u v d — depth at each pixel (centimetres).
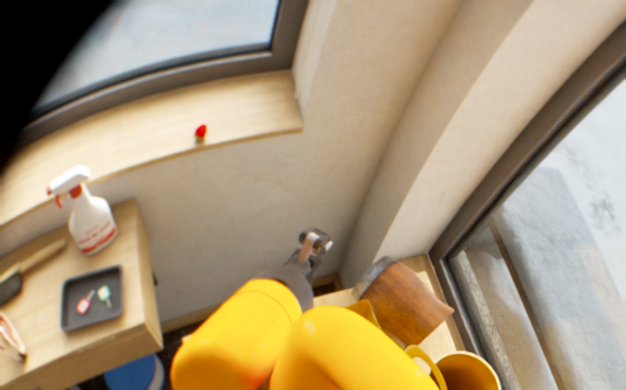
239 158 78.6
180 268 104.6
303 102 75.9
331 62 65.6
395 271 81.3
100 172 52.2
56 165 45.1
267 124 74.0
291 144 84.2
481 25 61.9
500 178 103.2
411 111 88.8
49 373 54.8
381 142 100.5
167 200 75.6
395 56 71.9
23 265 46.4
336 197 116.3
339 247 148.2
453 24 67.1
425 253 144.6
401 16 61.1
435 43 72.4
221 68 65.6
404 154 97.1
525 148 92.8
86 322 56.4
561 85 77.9
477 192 112.3
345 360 25.6
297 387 26.6
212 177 78.9
